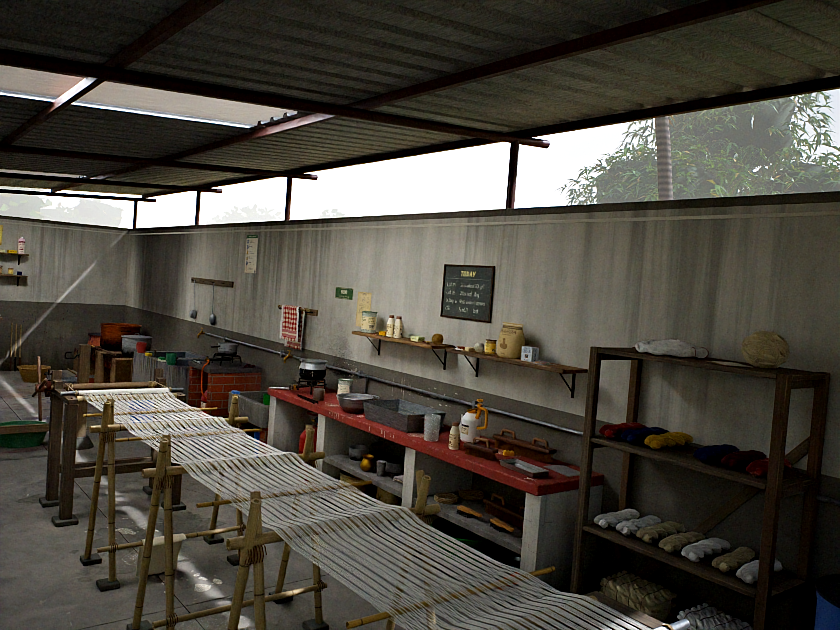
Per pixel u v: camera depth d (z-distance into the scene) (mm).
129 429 3969
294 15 2707
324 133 5430
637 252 3960
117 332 10266
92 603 3673
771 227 3379
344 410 5394
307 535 2605
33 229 10796
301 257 7008
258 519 2510
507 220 4771
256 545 2487
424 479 2873
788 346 3159
